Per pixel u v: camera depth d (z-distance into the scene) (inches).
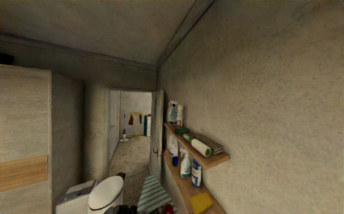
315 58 9.51
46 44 50.15
